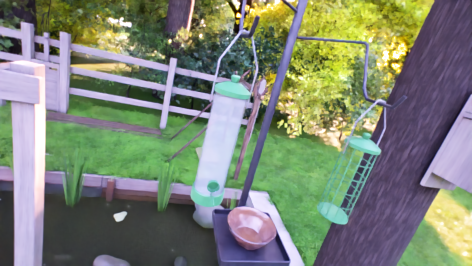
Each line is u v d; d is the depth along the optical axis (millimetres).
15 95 843
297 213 2641
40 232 1116
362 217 1023
